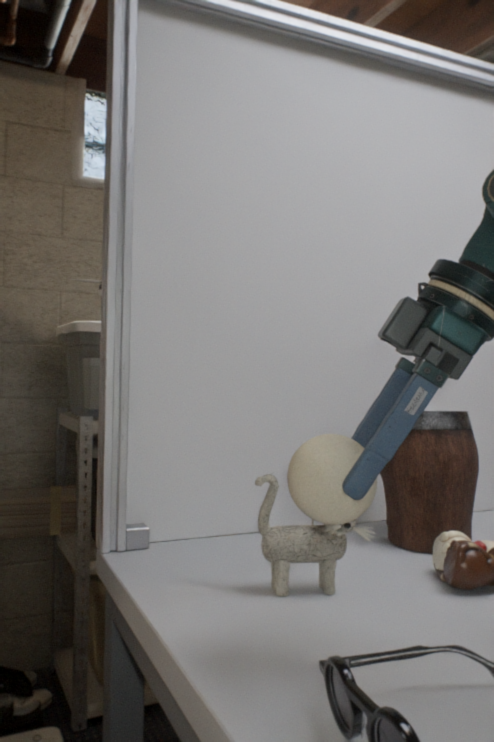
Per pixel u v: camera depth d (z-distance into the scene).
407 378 0.512
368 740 0.344
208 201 0.838
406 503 0.788
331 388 0.917
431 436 0.779
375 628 0.545
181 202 0.822
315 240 0.906
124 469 0.761
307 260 0.900
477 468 0.798
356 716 0.359
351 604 0.601
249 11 0.829
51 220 2.302
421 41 2.308
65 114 2.326
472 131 1.028
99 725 1.927
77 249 2.344
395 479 0.798
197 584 0.649
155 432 0.808
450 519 0.772
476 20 2.069
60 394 2.317
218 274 0.844
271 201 0.876
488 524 0.942
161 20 0.811
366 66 0.942
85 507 1.894
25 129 2.261
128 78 0.763
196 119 0.831
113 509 0.762
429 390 0.428
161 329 0.811
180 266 0.821
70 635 2.333
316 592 0.633
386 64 0.957
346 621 0.559
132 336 0.795
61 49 2.179
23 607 2.259
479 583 0.630
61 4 1.820
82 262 2.352
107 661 0.751
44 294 2.291
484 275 0.437
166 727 1.924
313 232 0.904
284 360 0.885
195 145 0.830
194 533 0.829
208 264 0.838
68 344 2.333
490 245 0.455
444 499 0.771
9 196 2.237
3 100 2.227
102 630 1.983
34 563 2.277
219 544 0.803
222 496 0.846
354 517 0.468
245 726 0.389
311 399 0.903
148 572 0.685
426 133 0.989
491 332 0.451
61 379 2.318
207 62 0.837
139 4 0.799
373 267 0.947
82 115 2.350
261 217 0.870
